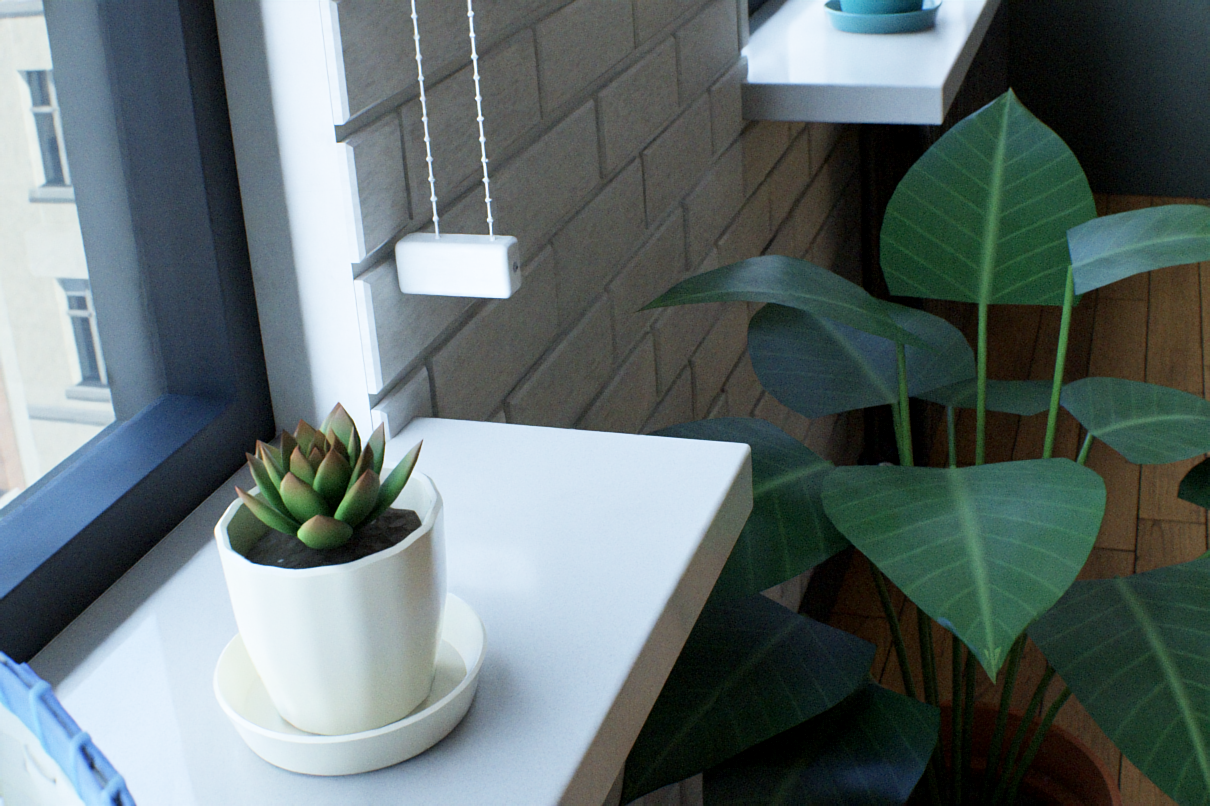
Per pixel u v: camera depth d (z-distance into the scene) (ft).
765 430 4.003
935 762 4.559
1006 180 4.350
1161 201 12.486
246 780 2.137
